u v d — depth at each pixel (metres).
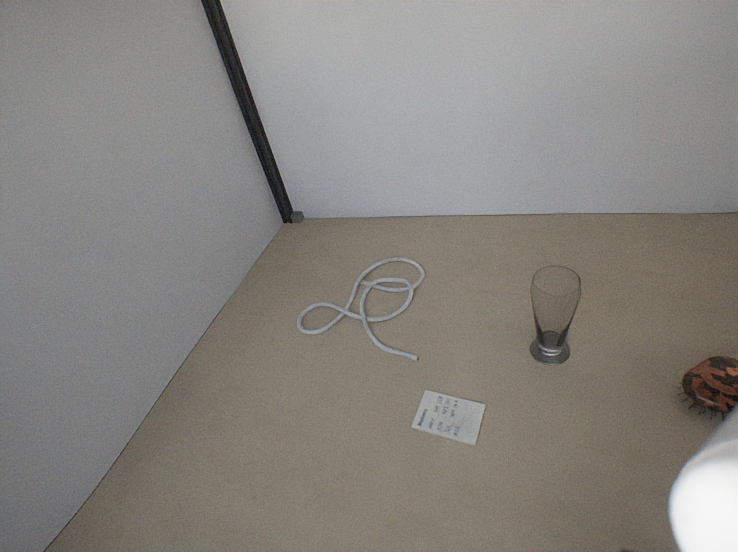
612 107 0.898
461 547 0.562
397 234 1.161
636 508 0.557
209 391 0.860
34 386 0.636
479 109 0.980
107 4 0.737
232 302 1.068
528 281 0.928
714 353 0.707
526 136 0.991
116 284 0.772
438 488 0.631
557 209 1.088
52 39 0.657
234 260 1.100
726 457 0.188
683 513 0.195
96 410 0.732
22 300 0.617
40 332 0.641
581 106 0.915
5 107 0.601
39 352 0.640
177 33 0.887
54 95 0.654
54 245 0.659
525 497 0.595
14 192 0.606
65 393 0.679
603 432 0.644
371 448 0.701
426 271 1.018
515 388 0.735
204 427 0.794
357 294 1.002
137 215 0.814
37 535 0.666
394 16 0.899
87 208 0.712
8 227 0.599
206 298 1.005
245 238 1.142
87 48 0.702
